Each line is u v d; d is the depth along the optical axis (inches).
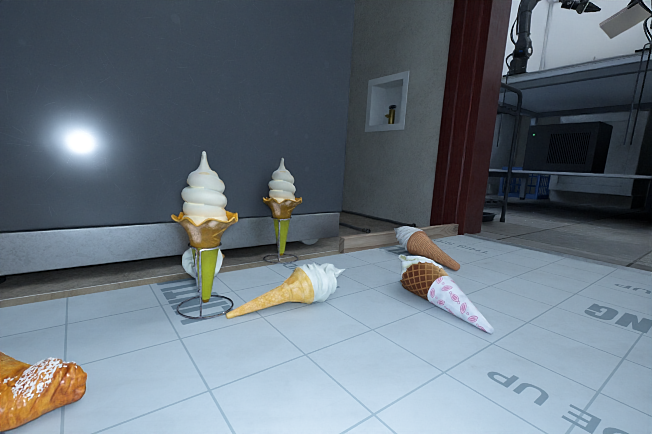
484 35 37.57
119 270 22.29
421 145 45.27
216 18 22.28
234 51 23.36
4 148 17.11
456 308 17.32
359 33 53.45
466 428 10.05
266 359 13.01
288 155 27.46
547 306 19.90
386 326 16.27
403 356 13.74
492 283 23.55
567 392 12.00
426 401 11.13
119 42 19.28
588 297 21.80
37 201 18.25
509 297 21.03
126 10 19.23
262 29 24.32
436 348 14.50
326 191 30.56
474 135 39.22
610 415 10.95
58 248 19.17
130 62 19.77
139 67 20.09
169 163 22.02
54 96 17.95
